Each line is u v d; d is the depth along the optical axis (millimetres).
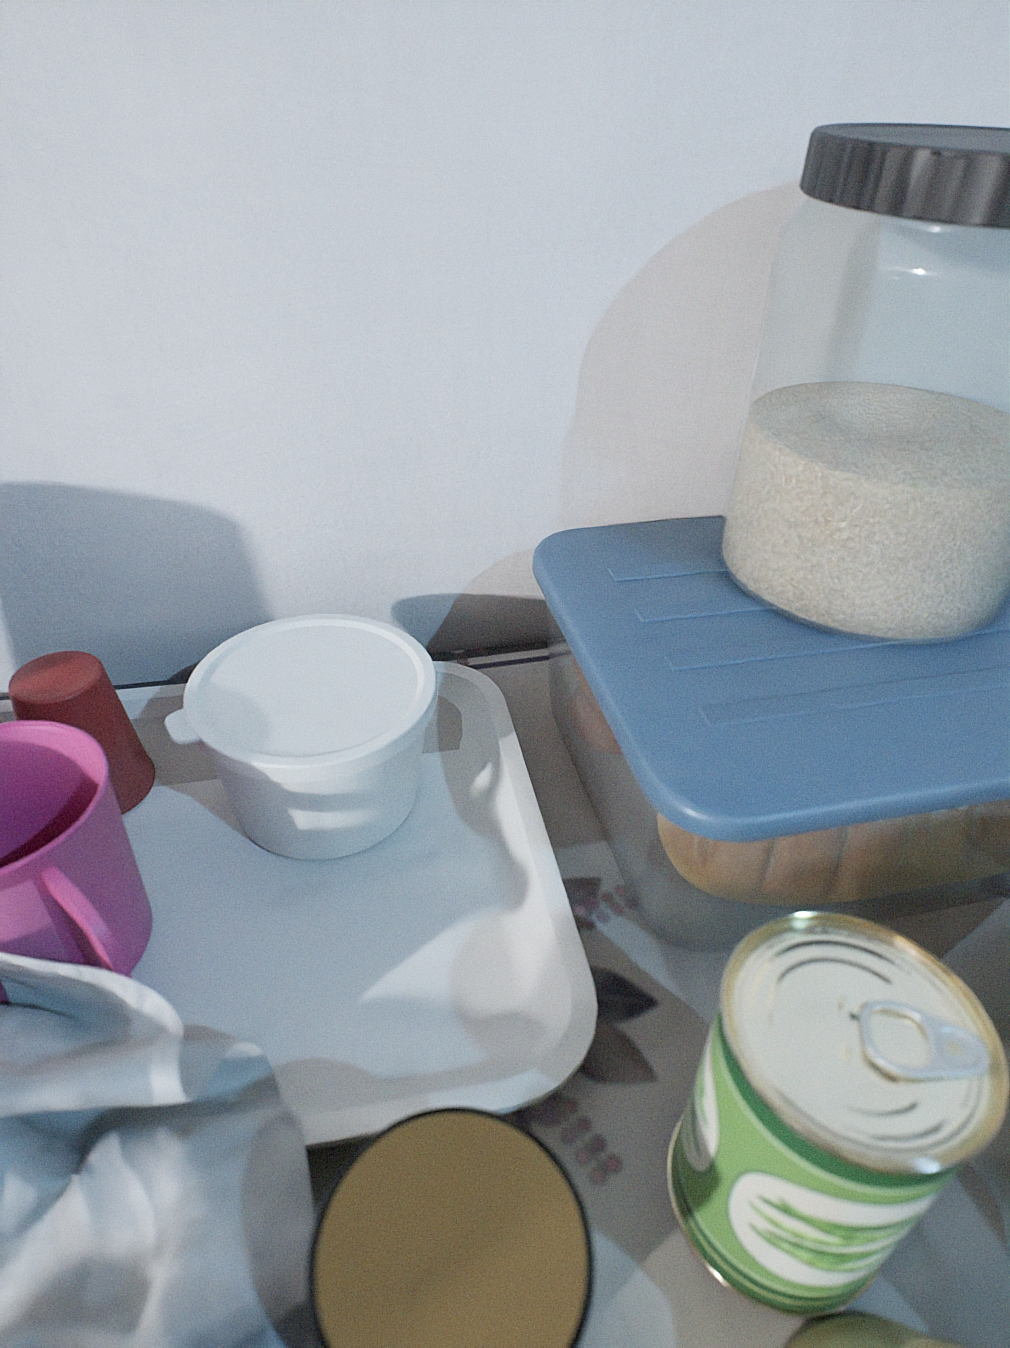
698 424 486
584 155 391
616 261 422
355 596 506
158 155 357
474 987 360
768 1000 245
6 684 493
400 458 460
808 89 394
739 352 465
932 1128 217
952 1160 208
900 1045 235
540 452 476
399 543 491
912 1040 236
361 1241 220
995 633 401
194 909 388
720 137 398
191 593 483
